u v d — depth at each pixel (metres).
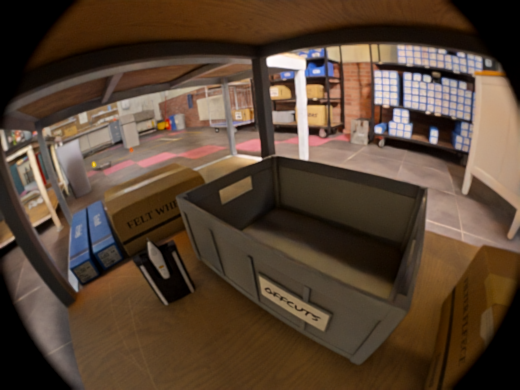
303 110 0.952
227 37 0.418
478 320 0.104
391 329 0.140
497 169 0.626
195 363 0.229
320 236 0.481
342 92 2.540
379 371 0.182
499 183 0.615
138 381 0.182
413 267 0.167
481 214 0.763
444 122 1.811
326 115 2.575
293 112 2.987
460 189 1.063
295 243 0.469
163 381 0.192
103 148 5.931
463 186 0.995
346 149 2.082
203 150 2.617
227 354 0.247
